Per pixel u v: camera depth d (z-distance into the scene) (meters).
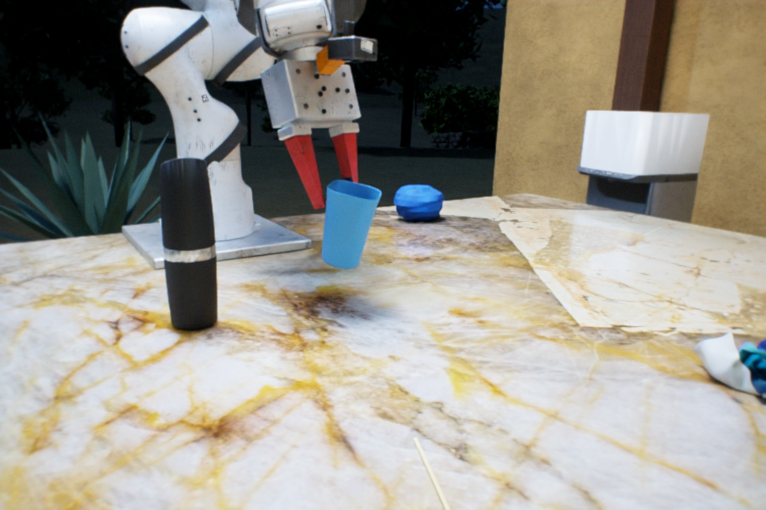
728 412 0.494
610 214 1.420
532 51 2.797
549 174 2.807
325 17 0.607
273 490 0.379
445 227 1.215
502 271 0.900
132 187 3.544
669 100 2.257
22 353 0.569
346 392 0.510
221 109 0.943
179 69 0.889
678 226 1.294
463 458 0.419
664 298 0.792
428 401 0.499
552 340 0.637
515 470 0.407
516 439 0.445
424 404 0.493
